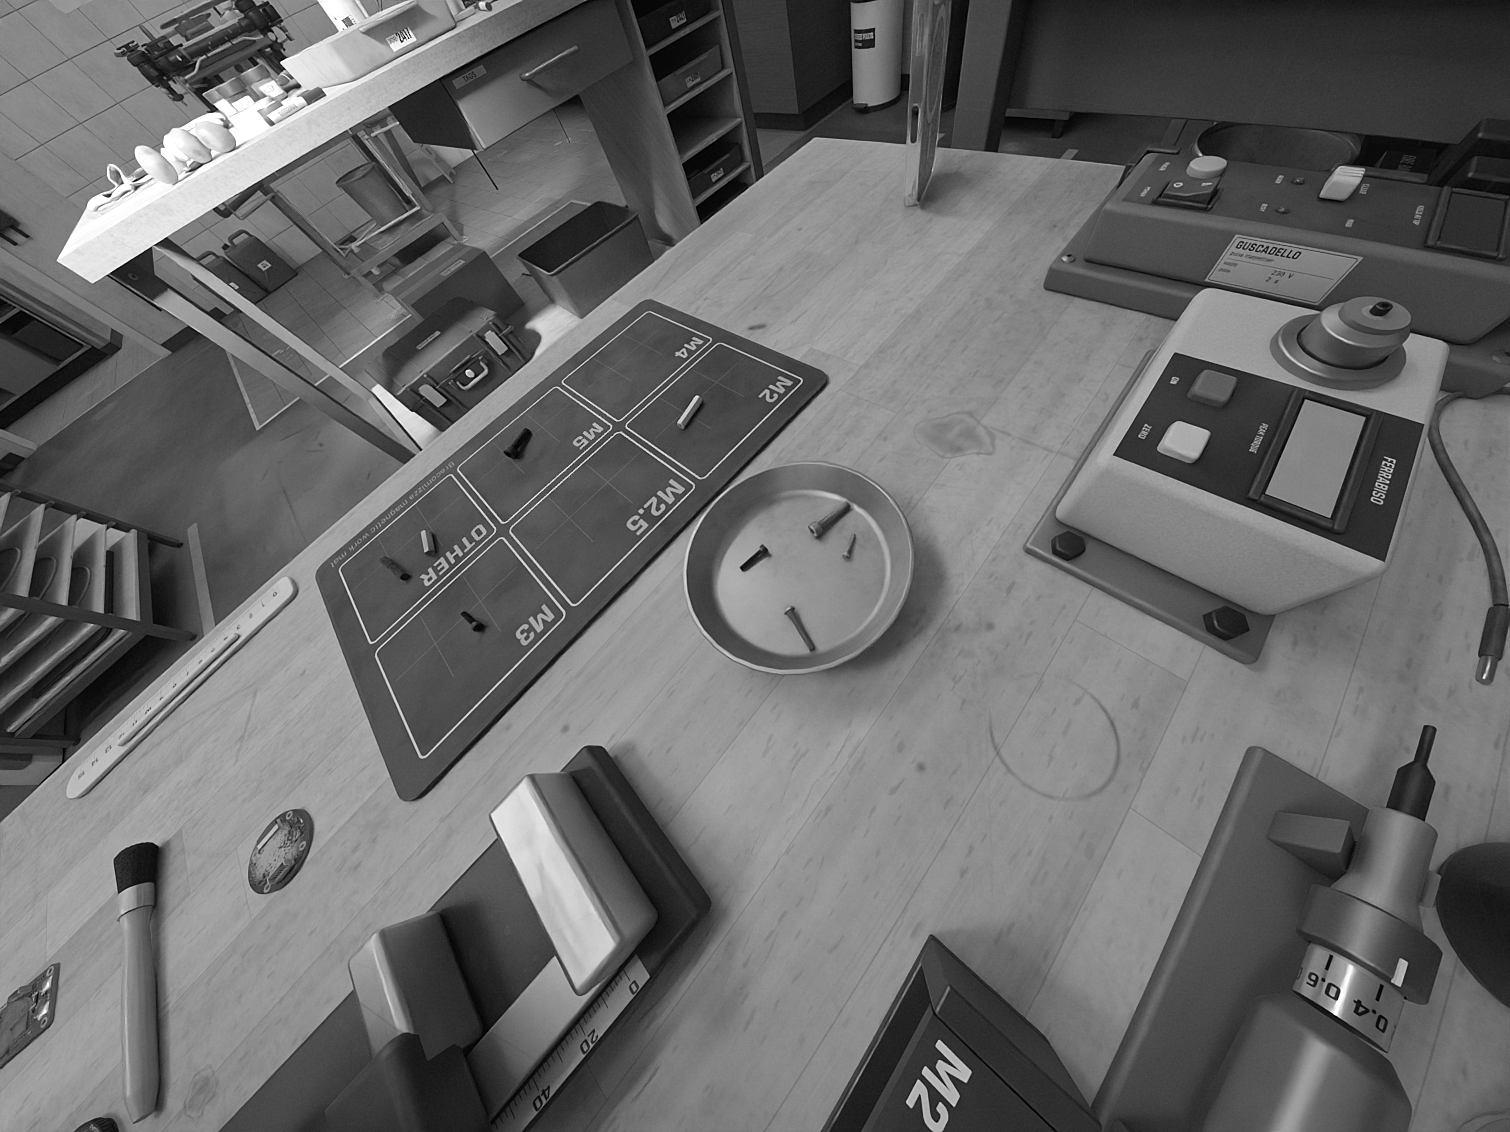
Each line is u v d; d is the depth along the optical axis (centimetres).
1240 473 12.6
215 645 25.1
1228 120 31.8
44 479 237.0
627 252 141.4
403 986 11.6
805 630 17.3
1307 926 9.5
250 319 284.0
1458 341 16.4
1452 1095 9.2
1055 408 21.1
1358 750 12.7
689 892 13.3
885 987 12.5
